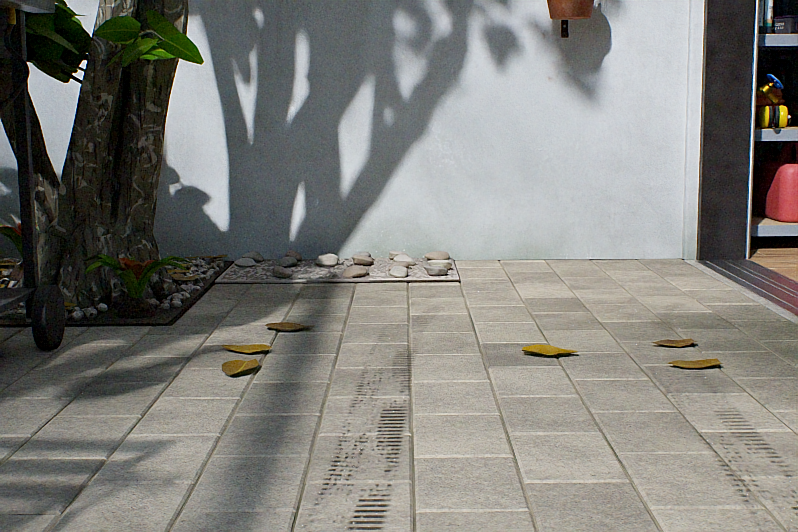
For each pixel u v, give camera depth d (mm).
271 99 3688
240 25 3653
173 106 3693
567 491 1525
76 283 2921
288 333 2596
